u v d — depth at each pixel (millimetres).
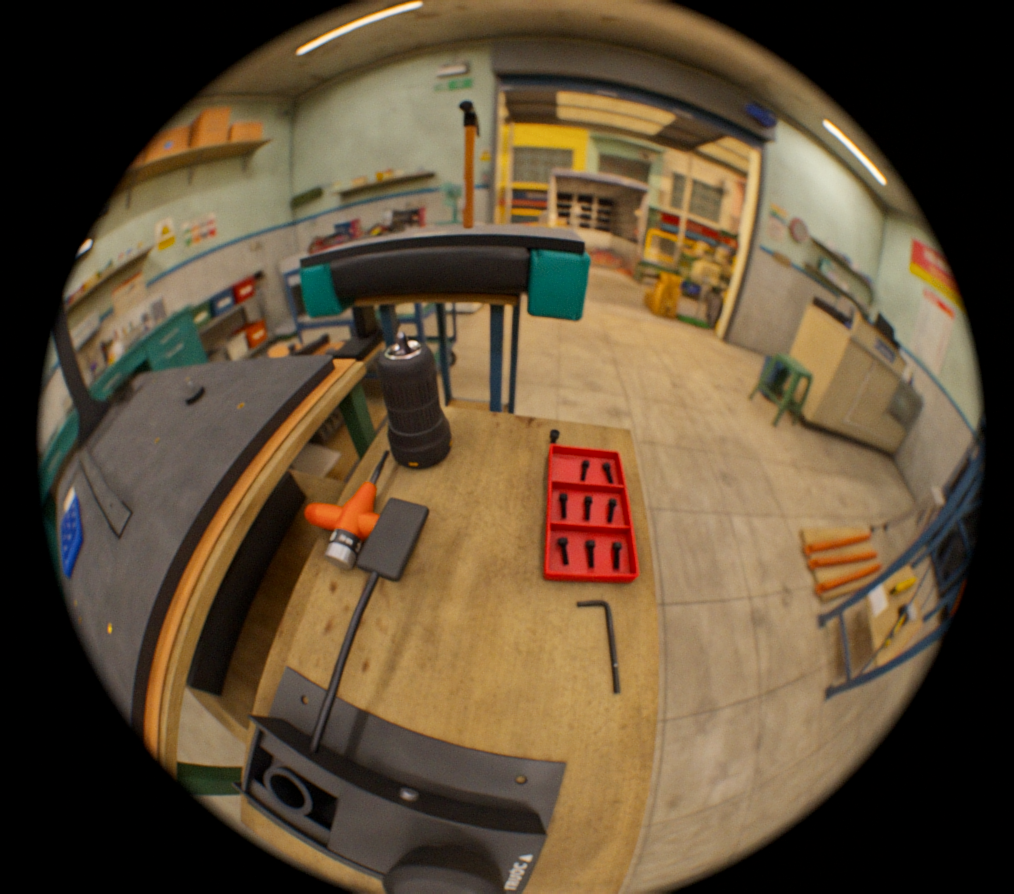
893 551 693
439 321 823
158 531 126
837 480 1206
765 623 694
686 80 701
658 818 255
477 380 1720
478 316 2531
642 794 97
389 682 174
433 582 244
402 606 225
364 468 336
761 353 2659
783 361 1437
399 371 260
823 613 636
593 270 4822
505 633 214
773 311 2273
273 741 83
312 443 1153
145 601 77
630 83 947
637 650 199
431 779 113
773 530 990
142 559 100
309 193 1936
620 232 5756
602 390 1703
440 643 204
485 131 1644
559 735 149
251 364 340
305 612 203
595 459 357
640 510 308
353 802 65
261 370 321
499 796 106
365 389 1640
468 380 1718
